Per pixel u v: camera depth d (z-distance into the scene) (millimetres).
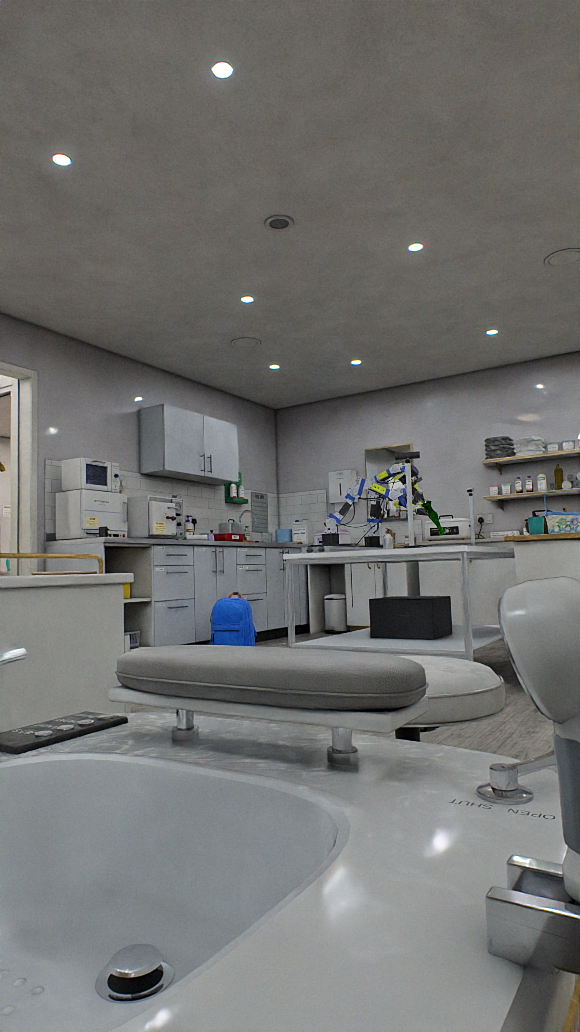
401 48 2303
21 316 4543
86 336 4959
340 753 669
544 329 5118
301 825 560
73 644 1049
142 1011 294
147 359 5531
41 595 1000
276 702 662
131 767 694
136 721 897
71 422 4917
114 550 4907
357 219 3420
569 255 3882
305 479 7111
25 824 683
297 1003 302
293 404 7179
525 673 324
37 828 686
